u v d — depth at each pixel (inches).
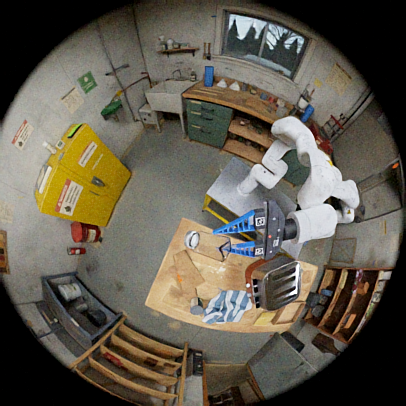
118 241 56.30
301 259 51.87
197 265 23.41
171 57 32.18
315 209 7.10
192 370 17.88
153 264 53.66
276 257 20.31
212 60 31.01
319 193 6.58
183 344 38.30
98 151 35.56
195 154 69.80
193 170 66.85
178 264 22.66
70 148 22.50
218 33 13.94
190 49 23.96
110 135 52.27
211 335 40.89
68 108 19.28
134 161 69.29
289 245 30.81
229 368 26.06
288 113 36.91
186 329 42.59
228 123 47.08
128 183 65.22
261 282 16.30
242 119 51.25
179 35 17.22
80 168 30.17
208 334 41.22
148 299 20.88
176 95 41.43
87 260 51.89
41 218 22.96
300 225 7.02
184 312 20.15
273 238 8.55
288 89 28.75
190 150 70.65
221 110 41.71
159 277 22.57
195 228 25.50
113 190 54.03
